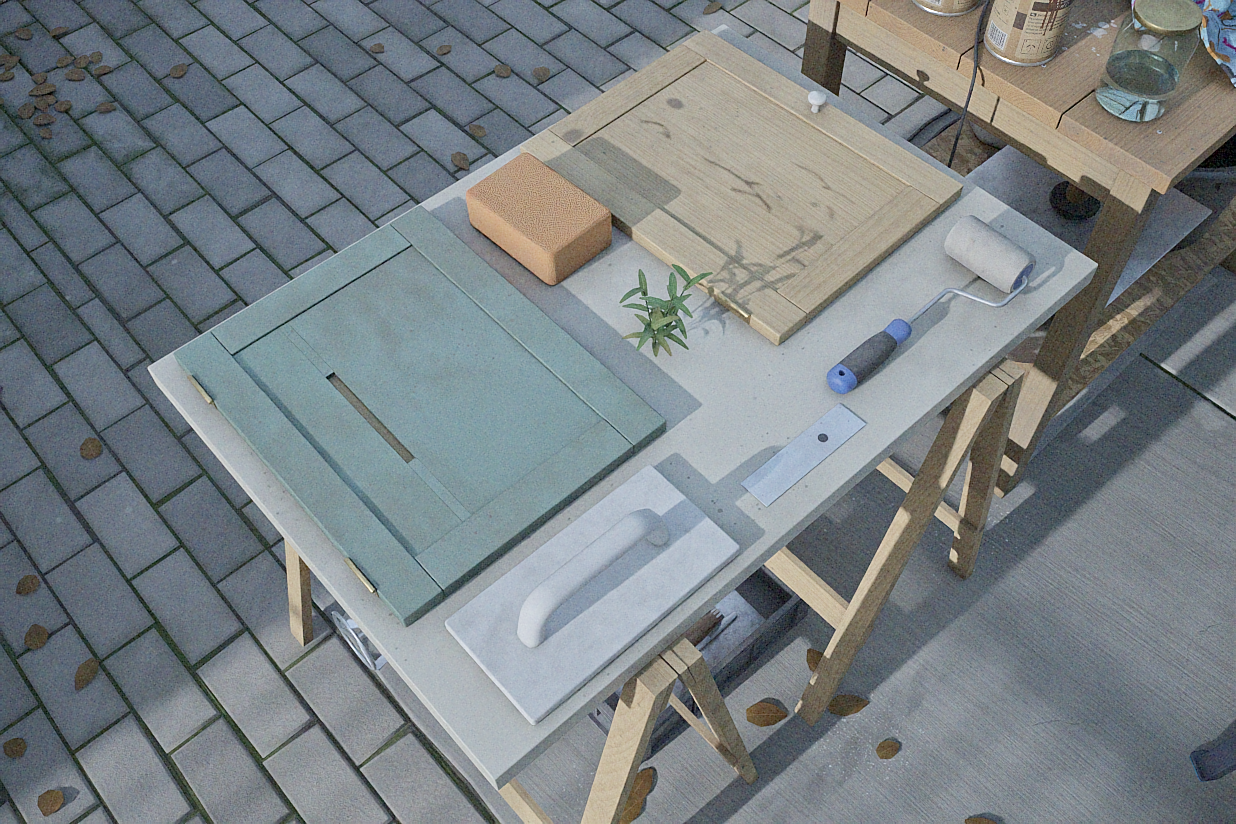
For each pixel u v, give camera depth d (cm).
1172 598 202.8
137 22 303.3
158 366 137.3
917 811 182.2
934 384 134.1
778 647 198.6
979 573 206.2
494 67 289.8
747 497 125.6
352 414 130.8
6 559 210.6
